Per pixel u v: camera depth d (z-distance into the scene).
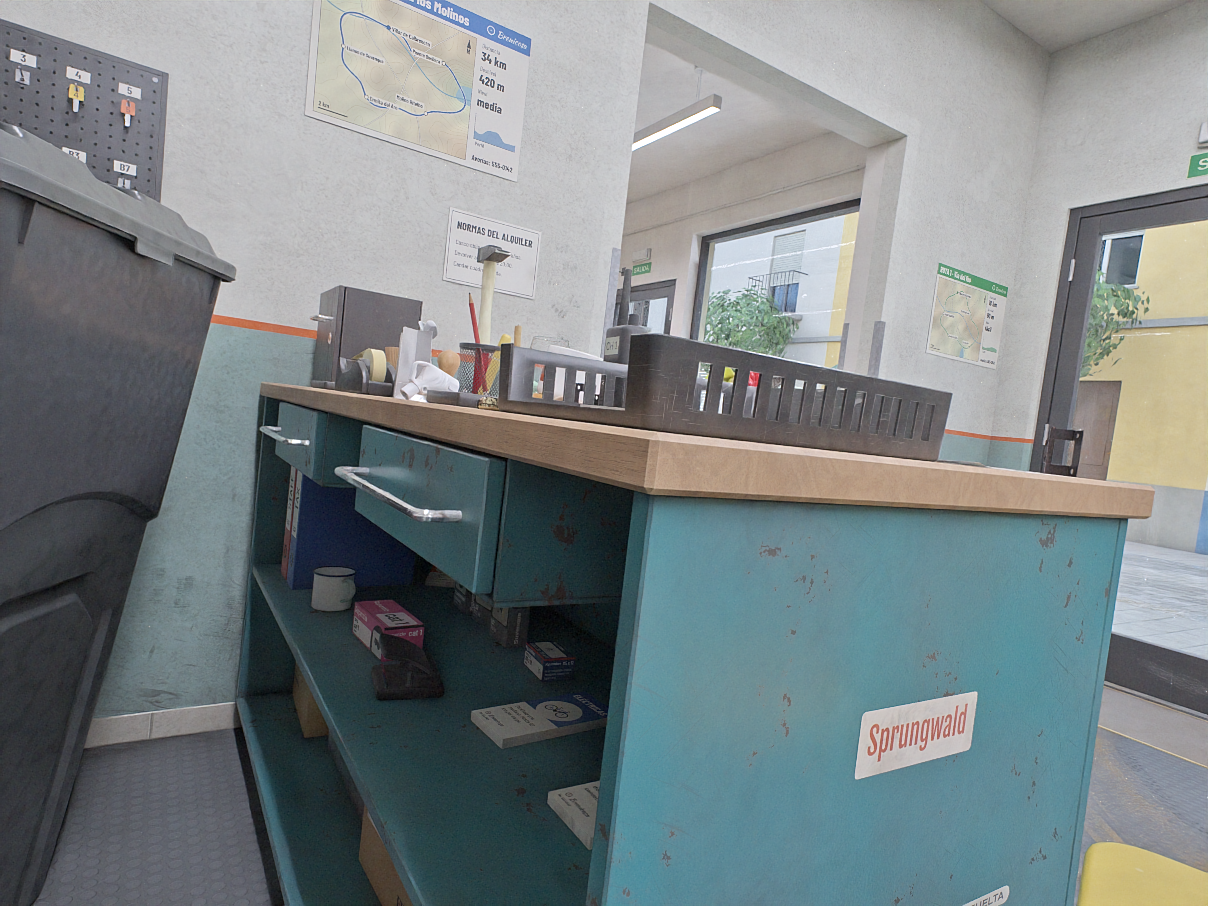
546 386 0.703
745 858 0.483
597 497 0.631
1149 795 2.142
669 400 0.476
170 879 1.311
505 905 0.683
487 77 2.067
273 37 1.773
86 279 0.924
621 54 2.298
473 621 1.552
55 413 0.931
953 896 0.633
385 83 1.920
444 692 1.158
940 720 0.594
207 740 1.809
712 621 0.444
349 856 1.268
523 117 2.139
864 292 3.217
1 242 0.785
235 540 1.843
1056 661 0.692
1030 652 0.664
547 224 2.221
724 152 5.264
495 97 2.086
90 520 1.086
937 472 0.536
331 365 1.628
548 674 1.251
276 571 1.782
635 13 2.310
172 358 1.167
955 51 3.200
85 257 0.913
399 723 1.032
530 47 2.128
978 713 0.626
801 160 4.935
